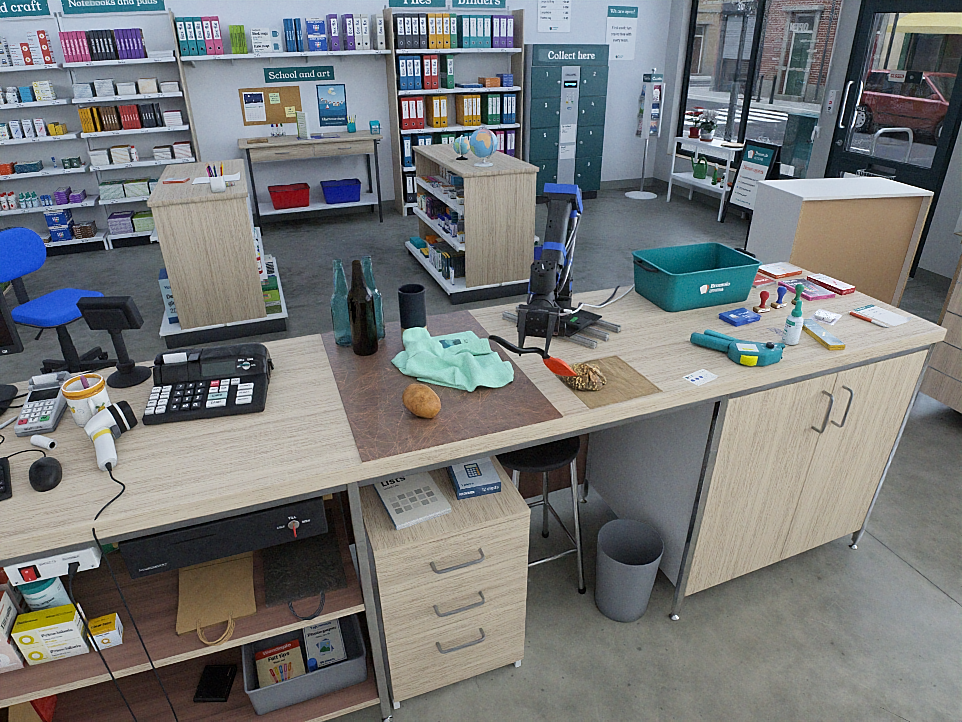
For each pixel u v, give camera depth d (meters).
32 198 5.384
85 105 5.472
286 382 1.578
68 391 1.339
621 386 1.545
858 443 1.964
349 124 6.297
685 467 1.858
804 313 1.957
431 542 1.479
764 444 1.771
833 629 1.971
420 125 6.371
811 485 1.969
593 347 1.732
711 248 2.185
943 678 1.791
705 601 2.091
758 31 6.135
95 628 1.324
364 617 2.046
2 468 1.216
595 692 1.797
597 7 6.828
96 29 5.265
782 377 1.643
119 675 1.301
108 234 5.880
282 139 5.979
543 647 1.939
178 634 1.375
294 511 1.272
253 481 1.221
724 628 1.990
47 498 1.168
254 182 6.360
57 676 1.277
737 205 6.250
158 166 5.924
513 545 1.588
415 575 1.508
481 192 4.162
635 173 7.970
